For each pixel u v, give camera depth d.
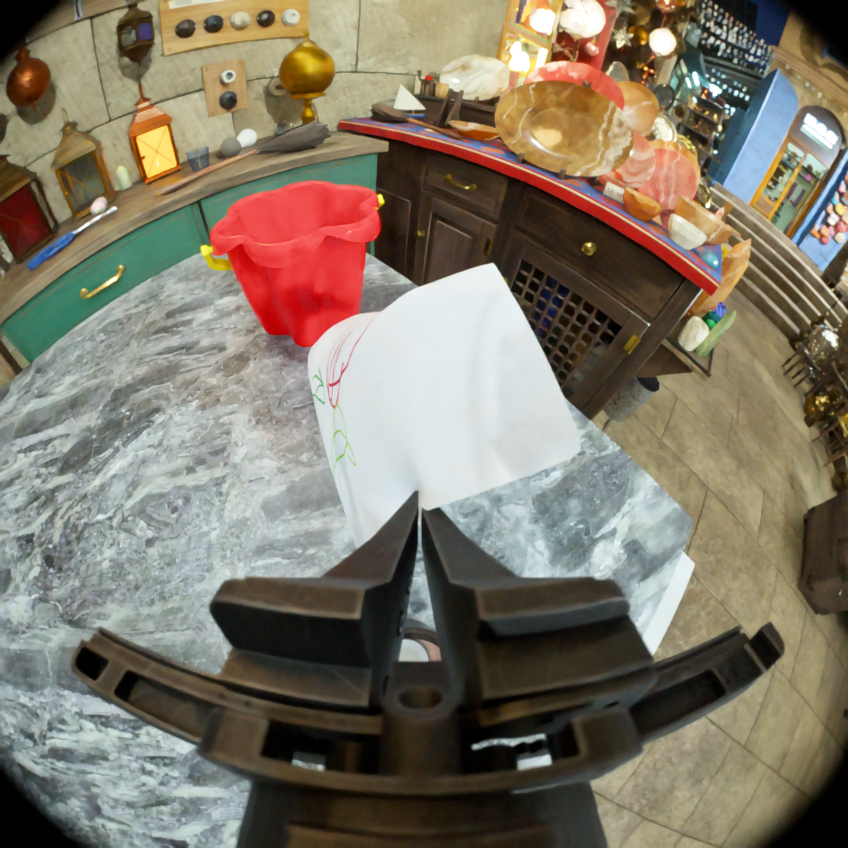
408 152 0.847
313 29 0.527
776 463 1.330
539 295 0.873
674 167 0.566
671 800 0.401
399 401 0.128
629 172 0.592
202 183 0.479
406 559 0.086
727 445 1.350
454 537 0.086
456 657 0.060
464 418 0.107
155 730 0.139
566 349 1.386
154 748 0.127
